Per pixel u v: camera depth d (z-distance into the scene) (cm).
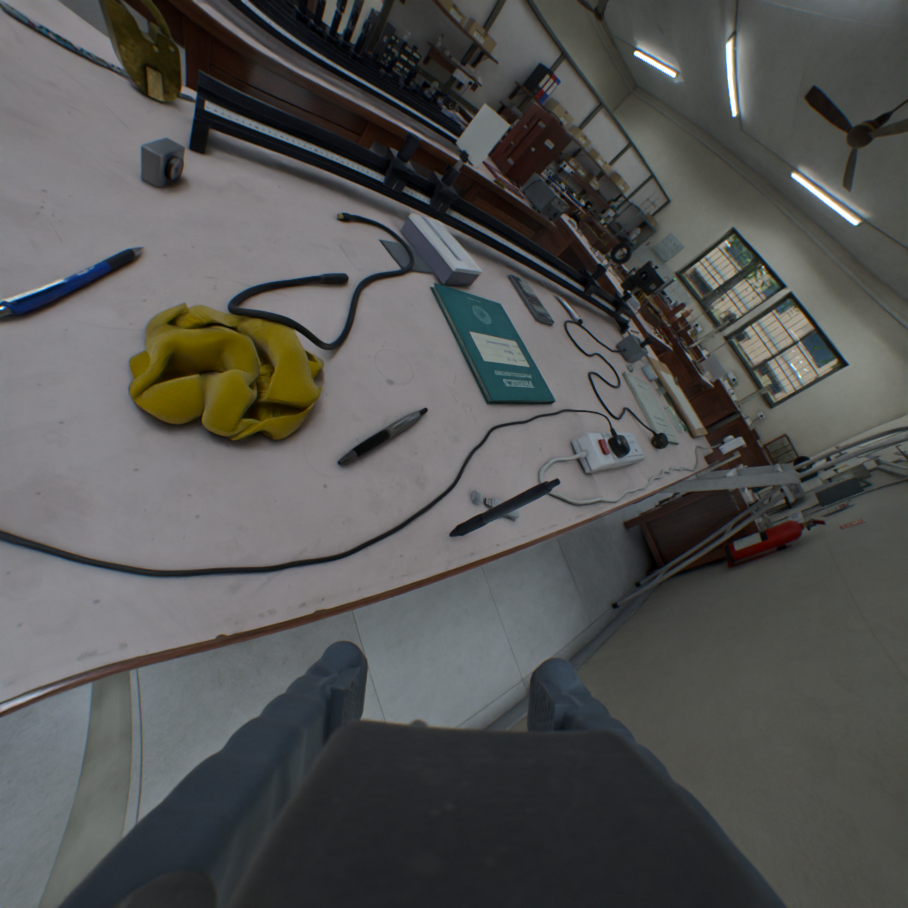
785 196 441.9
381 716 93.3
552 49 314.3
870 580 86.1
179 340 22.9
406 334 48.2
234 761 5.8
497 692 119.8
